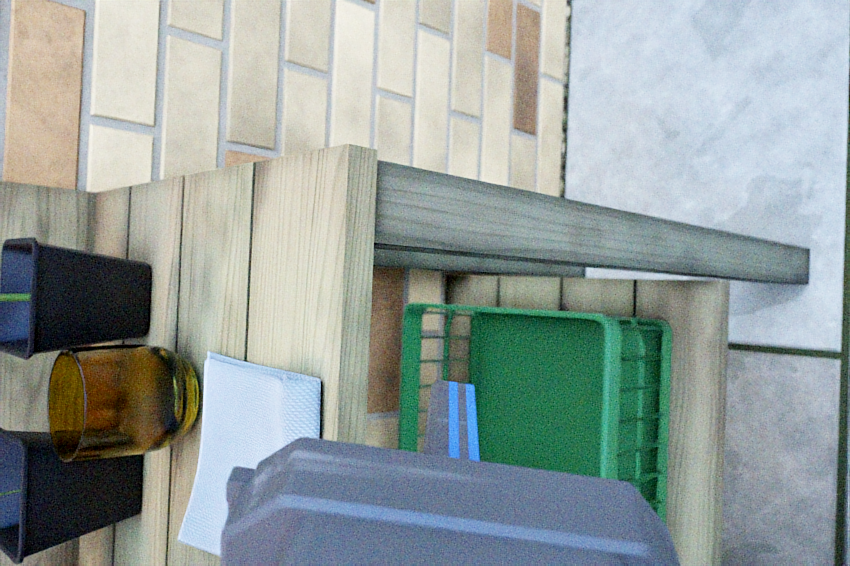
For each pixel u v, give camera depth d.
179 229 0.551
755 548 1.009
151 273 0.586
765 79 1.025
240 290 0.481
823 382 0.955
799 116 0.990
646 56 1.163
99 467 0.551
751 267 0.827
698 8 1.103
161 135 0.757
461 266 1.004
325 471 0.178
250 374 0.455
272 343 0.449
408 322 0.904
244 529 0.172
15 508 0.575
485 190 0.490
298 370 0.427
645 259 0.649
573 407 0.884
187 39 0.776
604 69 1.220
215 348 0.502
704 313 0.773
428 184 0.450
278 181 0.452
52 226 0.657
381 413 0.983
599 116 1.223
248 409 0.454
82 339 0.539
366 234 0.411
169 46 0.758
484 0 1.123
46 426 0.656
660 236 0.669
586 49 1.248
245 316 0.474
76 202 0.672
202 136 0.787
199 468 0.495
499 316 0.976
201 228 0.525
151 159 0.747
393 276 0.991
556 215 0.549
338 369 0.399
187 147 0.775
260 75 0.836
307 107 0.884
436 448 0.209
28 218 0.643
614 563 0.166
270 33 0.844
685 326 0.788
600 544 0.169
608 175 1.206
